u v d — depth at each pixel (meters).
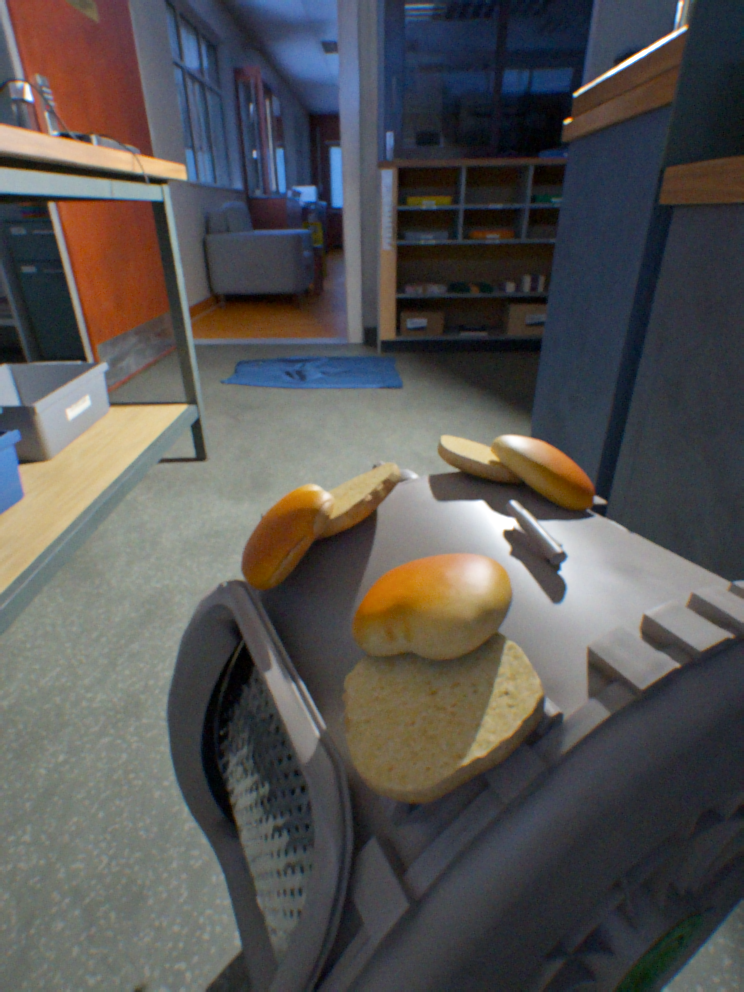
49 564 0.939
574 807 0.240
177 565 1.251
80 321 2.265
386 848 0.257
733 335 0.731
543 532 0.370
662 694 0.264
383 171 2.656
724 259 0.750
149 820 0.725
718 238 0.764
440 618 0.270
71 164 0.961
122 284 2.560
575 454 1.306
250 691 0.438
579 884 0.267
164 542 1.339
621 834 0.266
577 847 0.244
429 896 0.241
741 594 0.328
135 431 1.481
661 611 0.296
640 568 0.361
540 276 2.896
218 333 3.664
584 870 0.262
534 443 0.478
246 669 0.453
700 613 0.310
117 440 1.424
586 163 1.239
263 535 0.401
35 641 1.033
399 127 2.865
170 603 1.129
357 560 0.413
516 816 0.243
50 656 0.998
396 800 0.242
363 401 2.311
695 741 0.262
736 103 0.842
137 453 1.344
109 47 2.434
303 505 0.397
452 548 0.391
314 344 3.320
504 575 0.304
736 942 0.596
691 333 0.830
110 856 0.685
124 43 2.575
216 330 3.759
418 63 2.753
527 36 2.722
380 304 2.947
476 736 0.235
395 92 2.796
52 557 0.948
